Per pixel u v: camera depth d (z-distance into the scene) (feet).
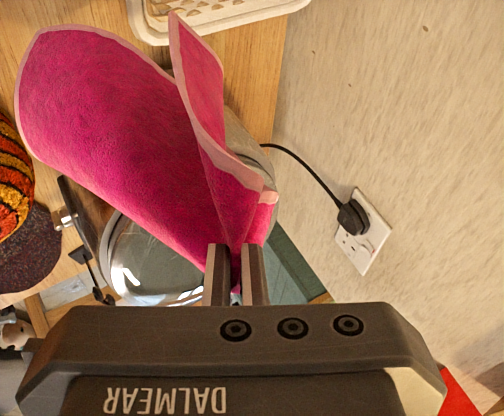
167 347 0.347
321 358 0.340
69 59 0.767
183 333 0.362
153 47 1.635
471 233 1.577
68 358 0.330
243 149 1.526
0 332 6.841
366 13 1.592
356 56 1.753
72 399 0.304
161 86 0.838
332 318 0.382
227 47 1.838
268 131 2.470
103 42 0.803
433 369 0.369
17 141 1.410
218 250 0.577
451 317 1.869
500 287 1.536
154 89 0.815
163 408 0.303
